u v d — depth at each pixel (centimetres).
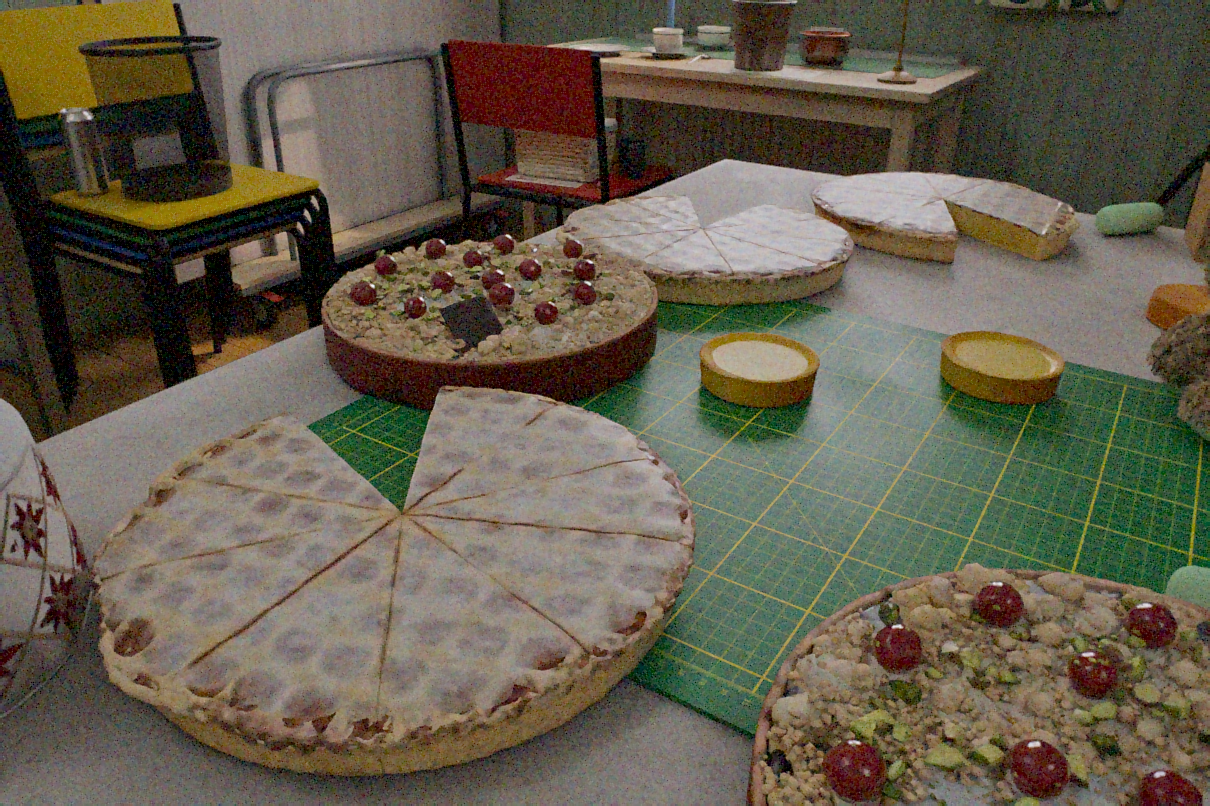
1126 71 227.3
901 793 26.9
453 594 37.6
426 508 43.2
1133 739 29.4
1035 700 30.9
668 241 81.1
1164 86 223.9
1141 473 51.9
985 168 255.6
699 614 40.9
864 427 56.6
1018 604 33.8
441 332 60.0
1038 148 245.9
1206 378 53.8
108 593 37.5
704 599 41.8
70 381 201.1
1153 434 56.1
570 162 229.3
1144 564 44.2
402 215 306.2
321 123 271.2
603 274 69.1
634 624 36.4
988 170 255.4
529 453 47.8
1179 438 55.6
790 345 63.3
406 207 310.8
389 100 291.5
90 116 173.9
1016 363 61.2
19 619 35.6
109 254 173.9
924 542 45.9
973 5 241.2
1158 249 91.5
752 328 70.8
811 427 56.6
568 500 43.9
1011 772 27.5
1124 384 62.4
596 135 205.0
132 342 249.4
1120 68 227.7
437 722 31.8
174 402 59.6
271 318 255.7
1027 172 249.8
